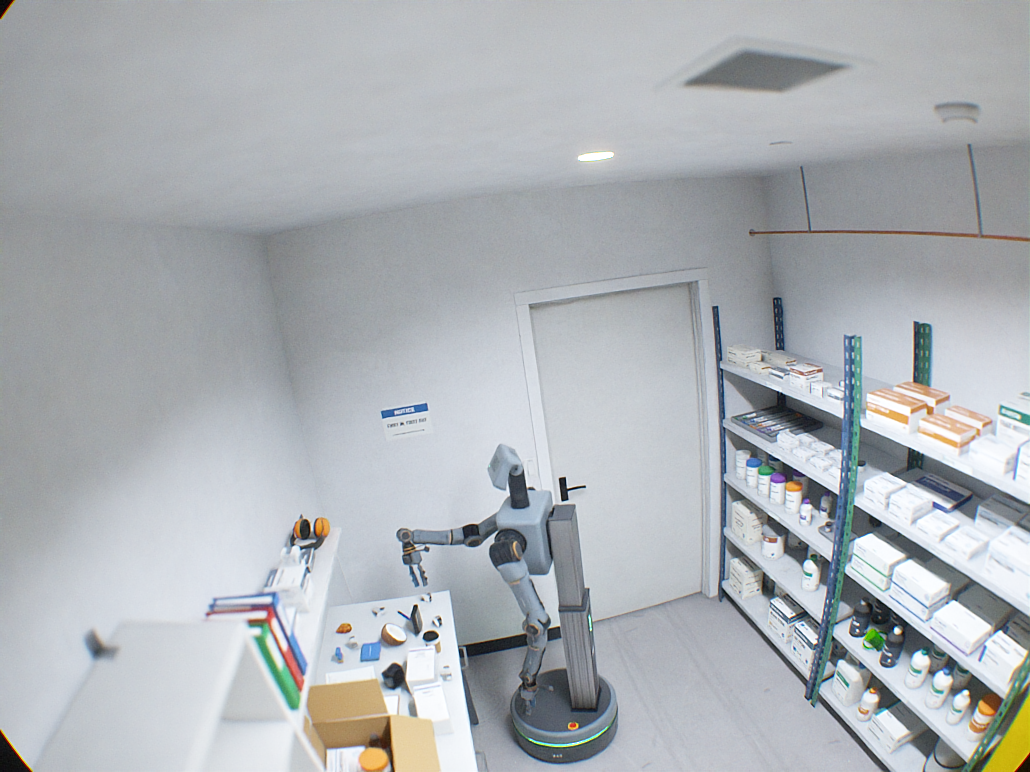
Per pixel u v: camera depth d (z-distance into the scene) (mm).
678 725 2418
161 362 1321
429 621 2280
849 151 1827
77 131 483
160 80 458
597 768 2228
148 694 630
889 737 1661
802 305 2874
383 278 2751
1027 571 1053
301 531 2131
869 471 2161
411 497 2994
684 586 3523
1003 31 402
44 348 772
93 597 771
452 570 3121
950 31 467
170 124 611
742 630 3062
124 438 1056
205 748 559
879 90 856
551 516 2228
